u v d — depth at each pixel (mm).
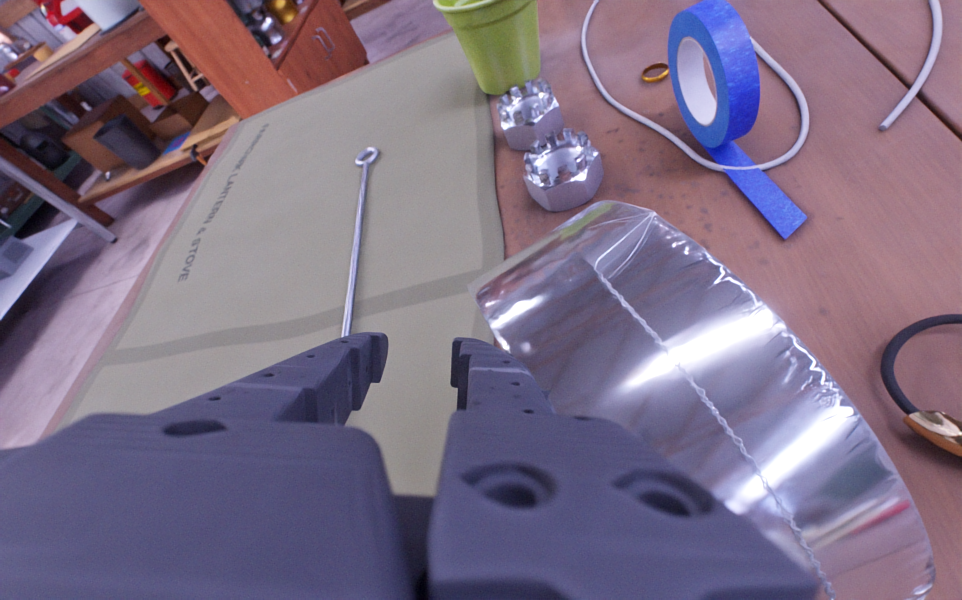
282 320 361
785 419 80
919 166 228
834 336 199
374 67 593
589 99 370
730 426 81
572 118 364
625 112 339
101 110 2946
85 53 2195
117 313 485
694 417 83
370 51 3163
